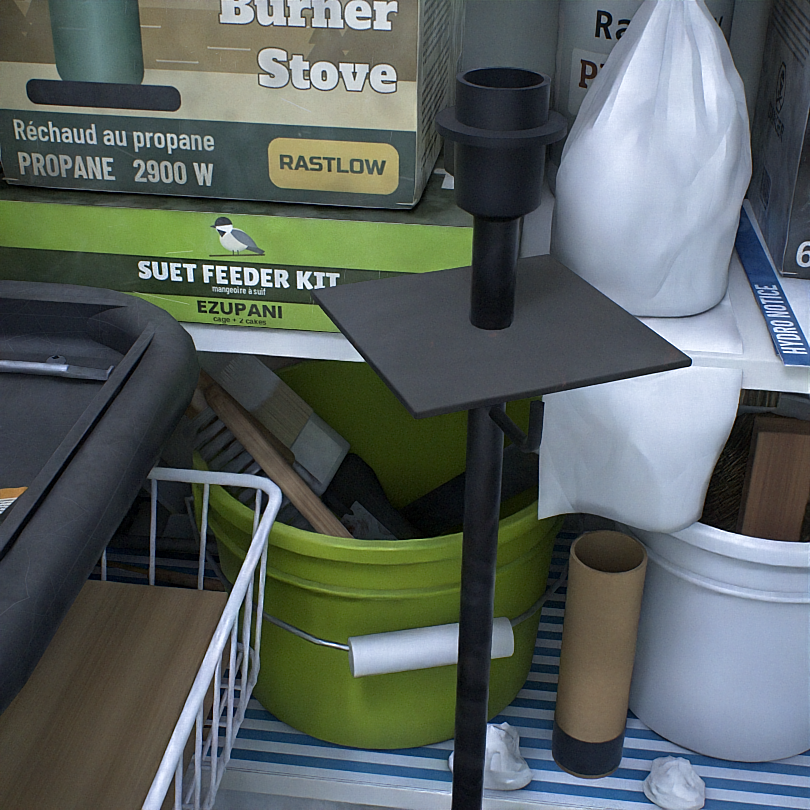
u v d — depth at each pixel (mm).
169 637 563
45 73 553
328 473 799
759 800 717
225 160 560
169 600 587
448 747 751
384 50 526
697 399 571
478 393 423
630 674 704
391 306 485
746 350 571
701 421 575
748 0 757
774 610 671
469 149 429
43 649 345
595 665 688
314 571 675
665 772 710
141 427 428
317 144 550
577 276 514
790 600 661
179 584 874
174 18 532
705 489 603
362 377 854
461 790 585
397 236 553
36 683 536
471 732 566
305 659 717
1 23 545
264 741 754
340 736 743
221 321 586
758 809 711
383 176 553
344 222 554
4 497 400
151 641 561
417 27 519
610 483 602
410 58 526
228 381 787
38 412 477
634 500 600
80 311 515
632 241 573
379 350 451
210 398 705
